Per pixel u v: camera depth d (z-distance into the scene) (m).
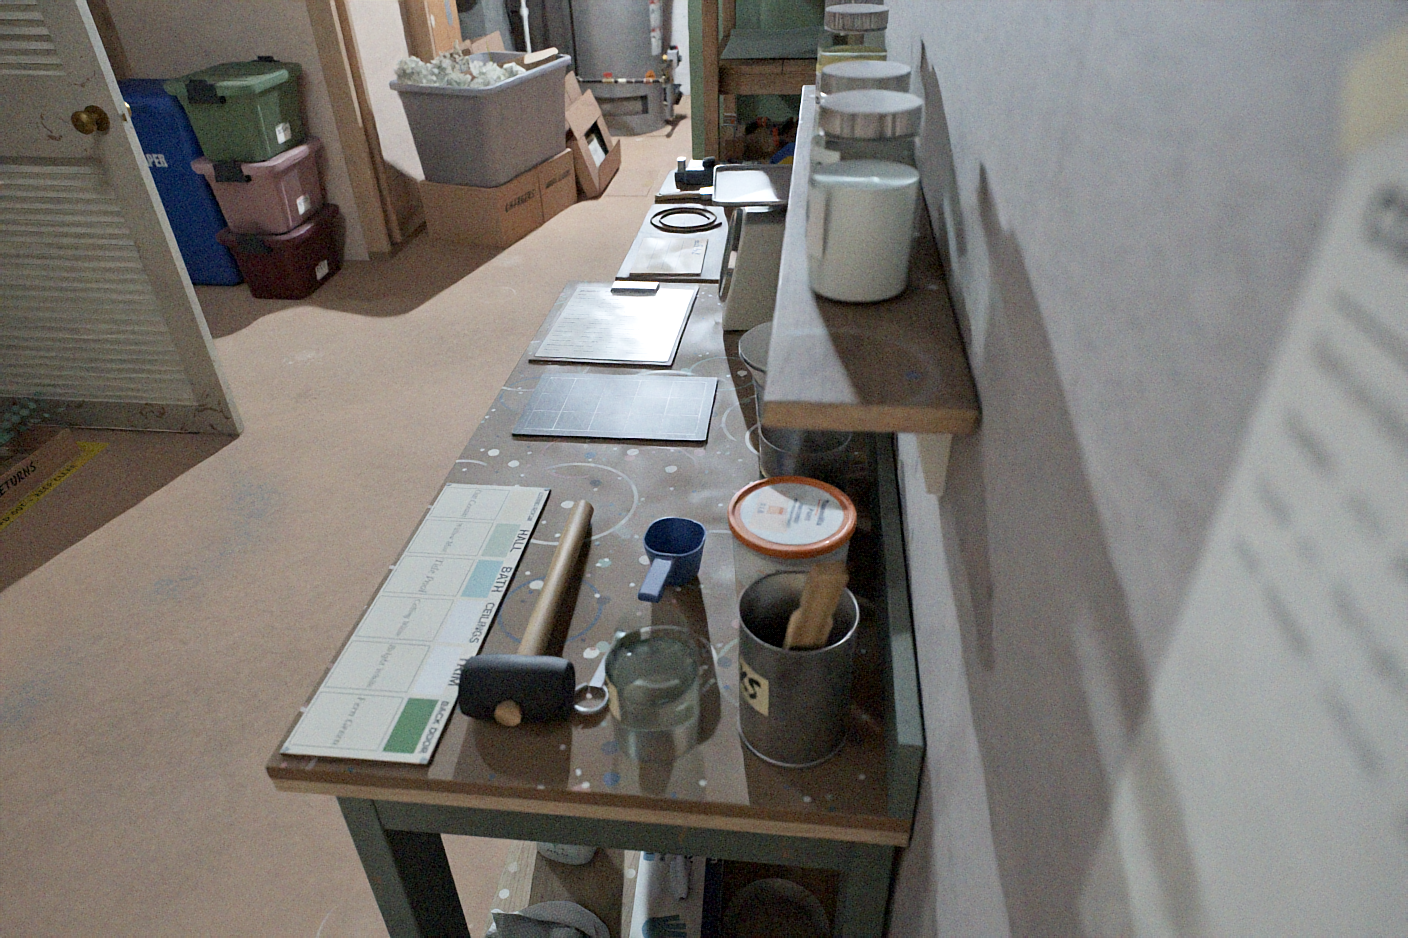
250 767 1.805
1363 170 0.175
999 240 0.513
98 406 2.857
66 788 1.779
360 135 3.815
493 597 0.967
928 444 0.641
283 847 1.656
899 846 0.839
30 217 2.522
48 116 2.349
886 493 0.962
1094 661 0.318
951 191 0.703
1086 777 0.321
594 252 4.151
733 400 1.319
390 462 2.718
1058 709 0.358
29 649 2.099
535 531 1.070
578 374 1.390
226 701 1.950
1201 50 0.254
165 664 2.046
